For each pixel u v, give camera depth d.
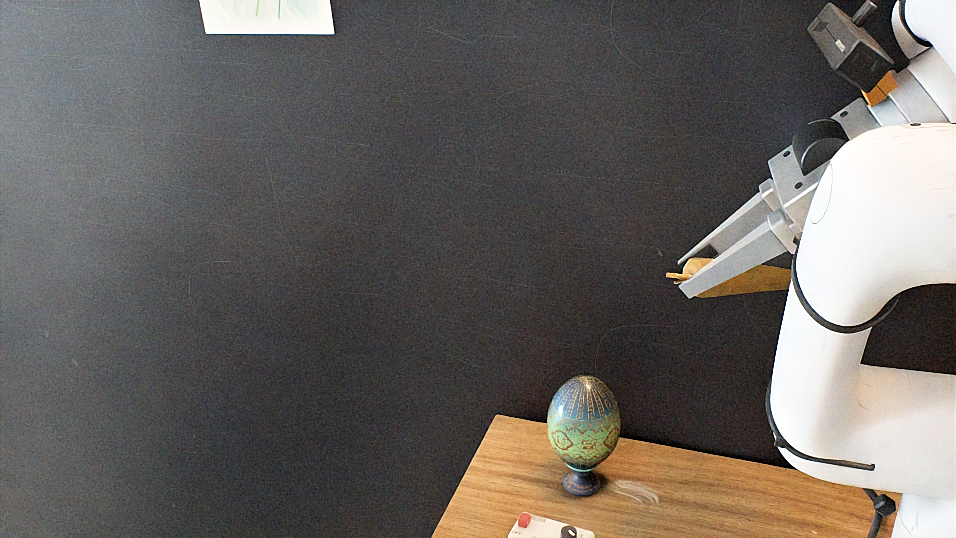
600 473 0.983
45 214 1.180
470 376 1.079
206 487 1.319
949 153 0.449
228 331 1.170
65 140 1.115
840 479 0.608
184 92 1.029
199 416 1.257
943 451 0.578
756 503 0.938
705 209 0.897
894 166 0.454
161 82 1.033
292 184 1.038
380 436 1.168
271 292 1.119
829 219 0.479
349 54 0.944
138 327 1.218
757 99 0.835
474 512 0.935
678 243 0.922
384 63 0.936
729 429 1.000
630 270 0.952
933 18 0.579
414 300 1.056
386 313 1.077
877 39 0.782
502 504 0.945
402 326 1.078
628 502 0.943
